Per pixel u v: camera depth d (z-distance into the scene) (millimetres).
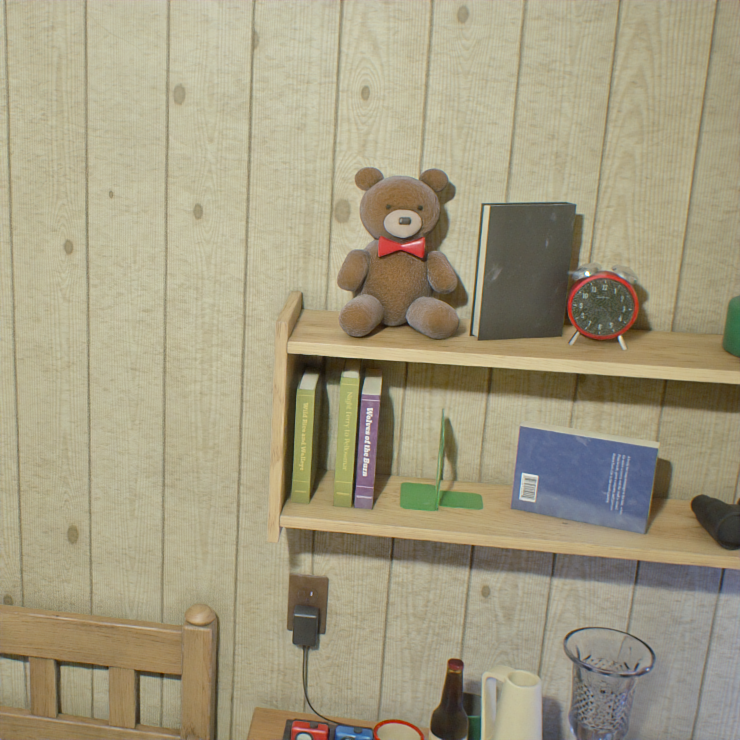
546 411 1807
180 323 1887
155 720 2124
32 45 1801
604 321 1619
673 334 1713
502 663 1949
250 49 1736
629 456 1652
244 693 2069
